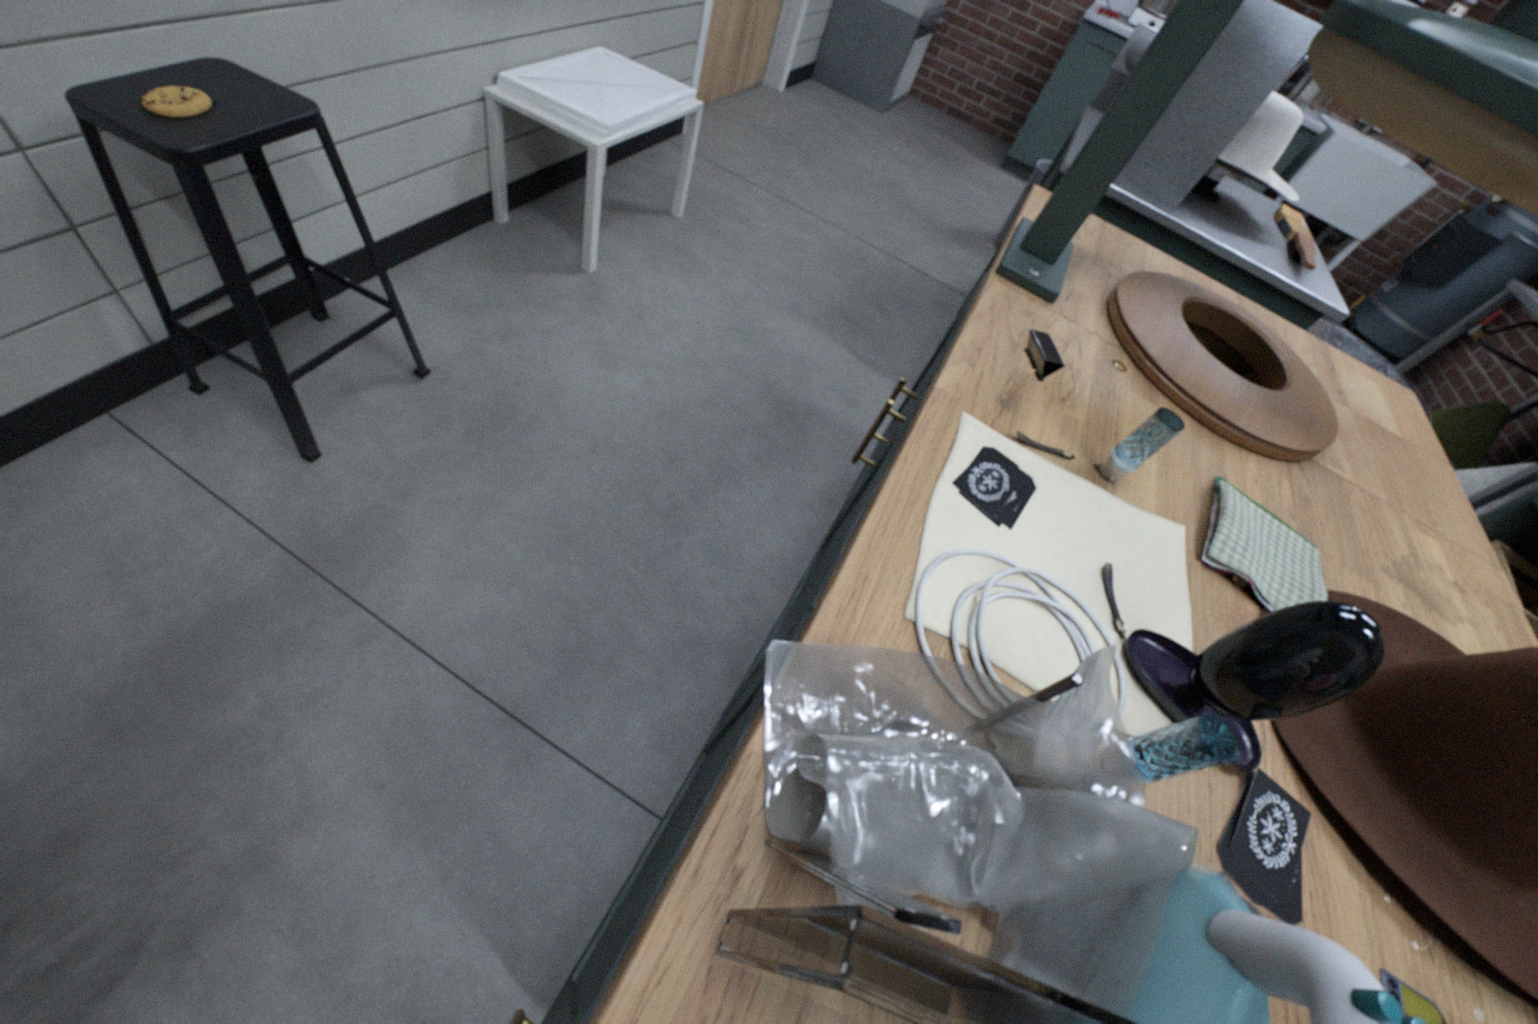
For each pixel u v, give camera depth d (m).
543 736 1.079
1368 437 0.888
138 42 0.955
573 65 1.799
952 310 2.348
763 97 3.245
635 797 1.058
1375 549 0.704
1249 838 0.421
